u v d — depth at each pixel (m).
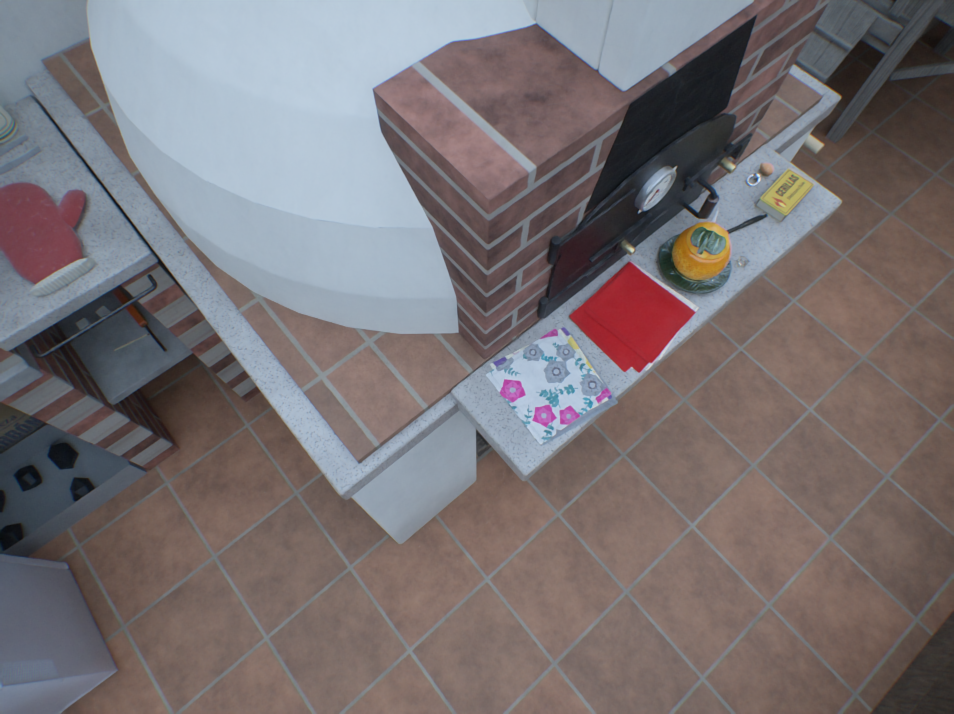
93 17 1.050
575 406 1.114
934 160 2.518
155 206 1.324
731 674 1.758
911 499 1.961
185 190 1.026
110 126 1.389
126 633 1.802
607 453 2.019
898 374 2.135
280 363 1.166
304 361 1.154
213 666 1.766
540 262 0.978
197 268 1.260
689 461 2.009
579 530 1.919
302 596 1.841
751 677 1.755
